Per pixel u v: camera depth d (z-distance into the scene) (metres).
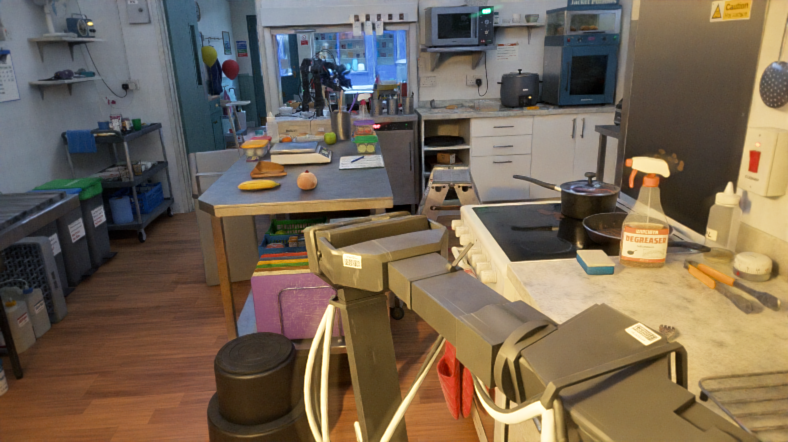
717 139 1.425
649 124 1.754
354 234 0.427
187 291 3.393
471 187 2.713
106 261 3.935
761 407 0.808
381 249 0.392
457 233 1.829
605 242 1.495
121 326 2.981
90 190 3.684
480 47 4.374
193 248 4.139
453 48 4.361
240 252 3.429
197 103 5.376
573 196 1.743
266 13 4.433
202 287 3.443
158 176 4.954
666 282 1.232
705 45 1.454
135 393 2.385
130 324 3.000
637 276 1.268
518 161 4.562
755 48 1.273
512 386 0.273
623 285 1.224
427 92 4.896
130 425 2.180
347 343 0.505
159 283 3.526
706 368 0.907
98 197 3.817
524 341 0.265
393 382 0.508
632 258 1.307
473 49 4.375
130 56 4.618
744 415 0.766
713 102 1.434
